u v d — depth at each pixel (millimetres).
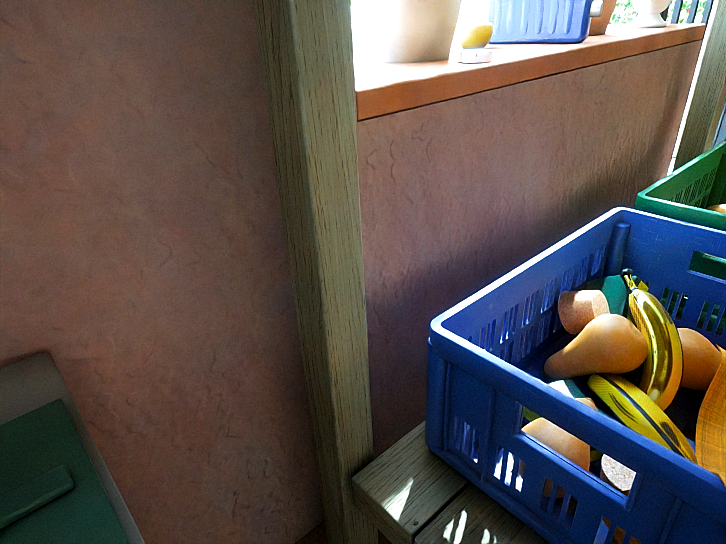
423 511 468
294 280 426
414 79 502
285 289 480
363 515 566
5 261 314
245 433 510
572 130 761
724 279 655
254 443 525
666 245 632
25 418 271
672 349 524
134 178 350
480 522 455
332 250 389
